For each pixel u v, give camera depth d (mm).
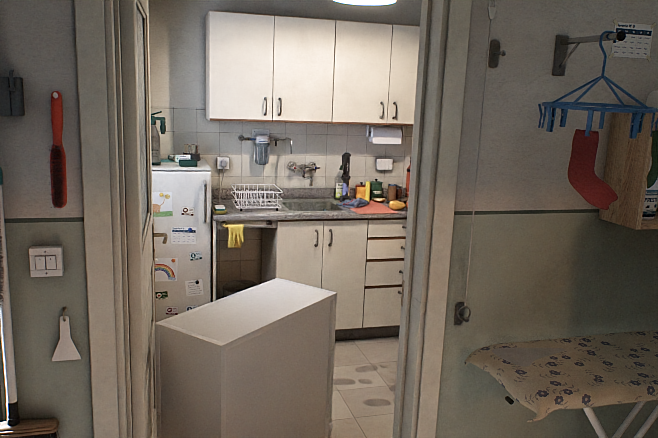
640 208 1884
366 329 4199
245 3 4029
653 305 2204
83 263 1634
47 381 1674
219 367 2190
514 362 1844
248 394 2374
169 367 2345
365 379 3614
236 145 4210
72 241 1614
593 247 2078
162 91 4005
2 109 1449
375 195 4429
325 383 2863
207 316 2439
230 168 4232
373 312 4124
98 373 1692
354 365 3793
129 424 1844
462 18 1761
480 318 2014
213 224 3706
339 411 3241
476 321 2012
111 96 1563
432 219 1887
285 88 3920
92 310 1651
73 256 1623
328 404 2888
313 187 4424
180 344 2289
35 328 1636
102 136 1565
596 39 1720
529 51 1858
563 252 2048
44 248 1571
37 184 1562
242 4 4025
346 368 3747
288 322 2531
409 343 2031
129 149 1757
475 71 1824
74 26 1508
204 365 2233
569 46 1891
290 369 2596
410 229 1975
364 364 3813
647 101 1923
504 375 1776
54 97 1490
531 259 2020
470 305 1993
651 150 1686
